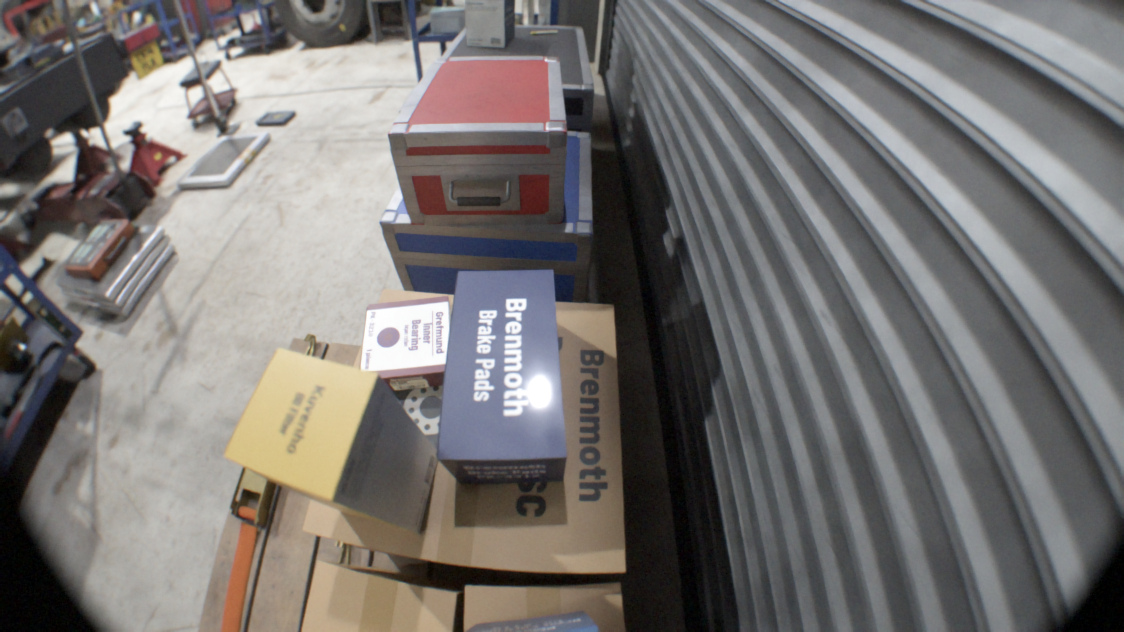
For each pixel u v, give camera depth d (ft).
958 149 0.878
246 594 1.520
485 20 4.295
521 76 2.822
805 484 1.431
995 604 0.453
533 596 1.351
